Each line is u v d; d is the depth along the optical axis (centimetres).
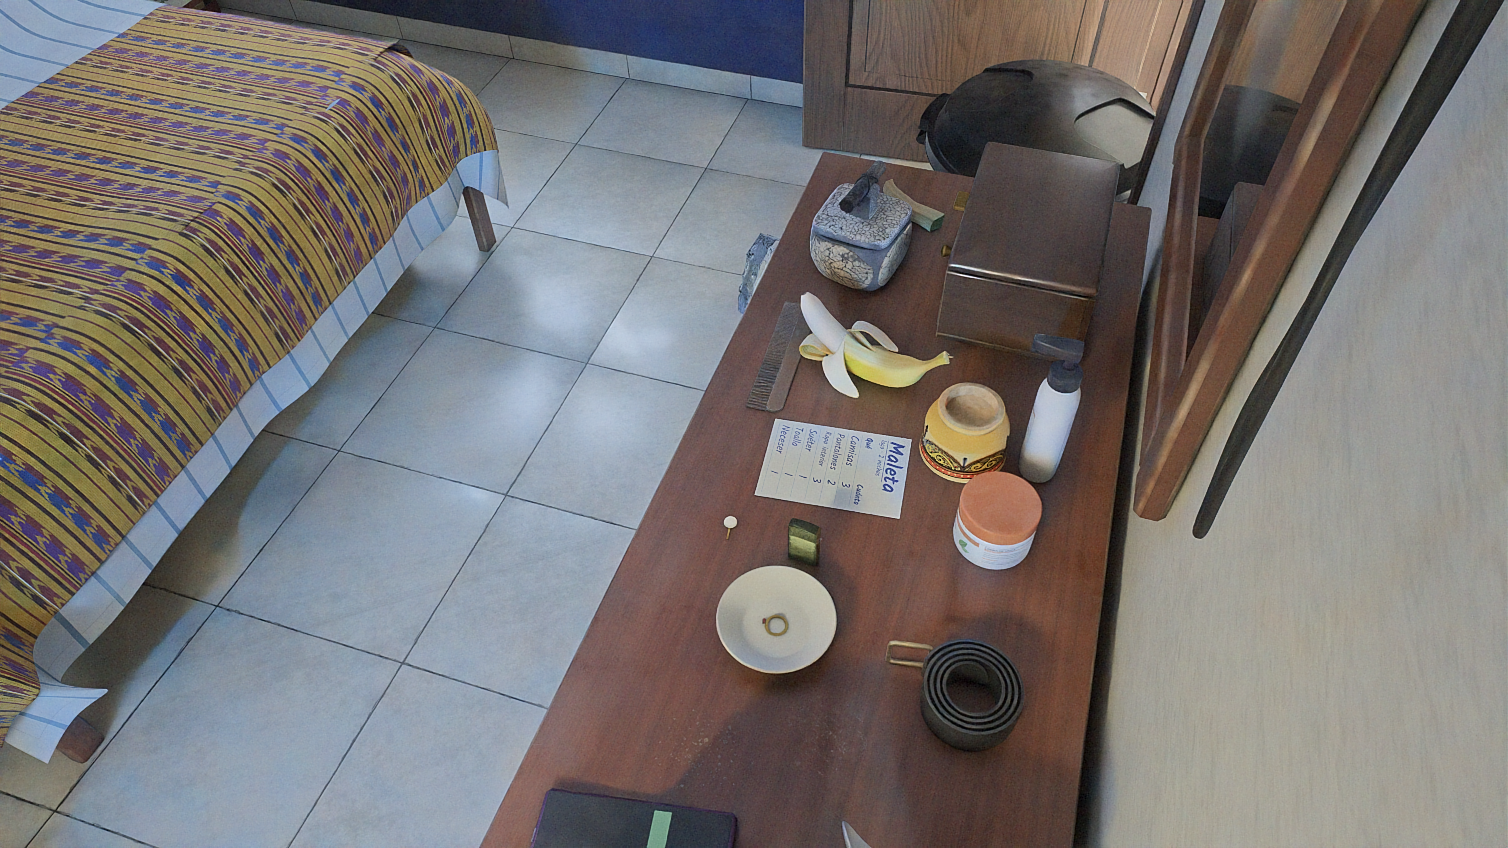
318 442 219.1
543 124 298.2
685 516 100.7
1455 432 36.2
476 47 323.8
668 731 86.1
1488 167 39.0
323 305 200.7
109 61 215.3
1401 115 31.7
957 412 101.6
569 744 85.5
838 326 111.1
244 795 169.2
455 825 165.3
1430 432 38.2
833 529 99.5
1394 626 37.3
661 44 301.5
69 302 166.3
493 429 220.8
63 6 228.4
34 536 153.0
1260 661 51.4
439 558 199.1
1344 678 40.6
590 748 85.3
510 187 278.2
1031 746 84.9
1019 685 84.9
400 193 215.7
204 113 202.4
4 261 173.1
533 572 196.6
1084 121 187.4
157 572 198.1
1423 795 32.5
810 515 100.6
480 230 254.2
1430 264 42.1
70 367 158.7
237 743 175.1
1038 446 98.6
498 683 181.5
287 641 187.7
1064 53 249.0
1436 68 30.2
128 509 166.8
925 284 122.9
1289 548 51.0
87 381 159.8
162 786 170.5
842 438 107.0
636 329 240.8
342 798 168.5
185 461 175.9
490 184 236.5
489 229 257.4
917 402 110.3
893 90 267.8
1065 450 105.6
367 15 328.3
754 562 97.1
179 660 185.6
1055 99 189.6
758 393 111.2
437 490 210.1
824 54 264.7
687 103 304.5
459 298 248.8
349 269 205.9
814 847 79.7
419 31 326.3
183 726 177.3
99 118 201.2
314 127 200.3
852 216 118.9
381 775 170.9
